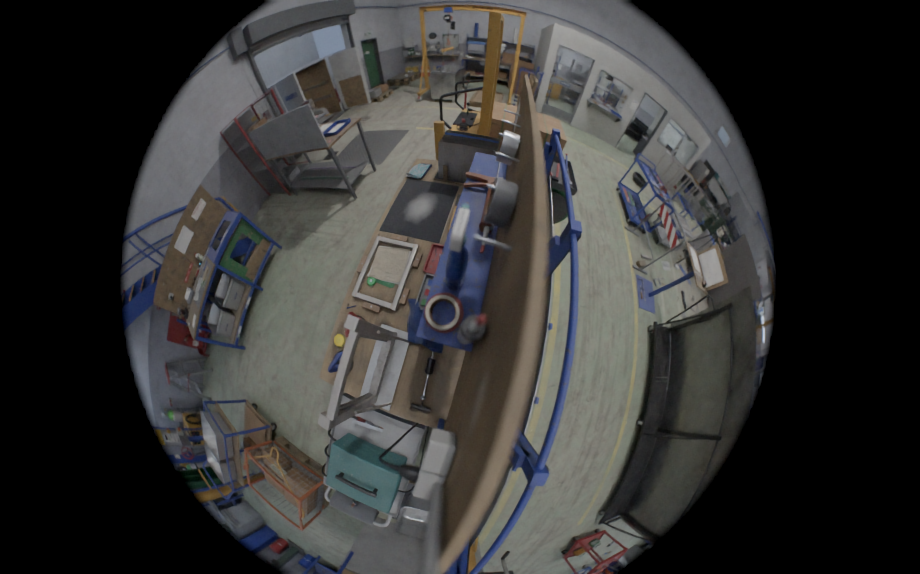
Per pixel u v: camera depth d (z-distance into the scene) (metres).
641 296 1.778
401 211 1.105
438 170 1.146
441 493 0.190
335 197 2.382
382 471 0.563
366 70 3.255
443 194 1.148
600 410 1.382
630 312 1.743
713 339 0.616
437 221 1.073
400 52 3.868
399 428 0.804
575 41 1.294
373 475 0.551
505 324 0.239
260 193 2.376
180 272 0.730
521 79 3.373
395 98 3.835
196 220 0.871
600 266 1.963
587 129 3.259
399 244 0.999
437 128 1.239
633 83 1.368
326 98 3.354
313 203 2.373
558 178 1.376
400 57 4.061
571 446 1.275
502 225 0.406
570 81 3.361
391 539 0.708
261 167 1.922
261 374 1.505
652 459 0.782
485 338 0.363
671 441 0.661
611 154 3.049
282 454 1.010
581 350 1.634
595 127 3.081
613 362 1.556
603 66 1.499
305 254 2.058
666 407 1.047
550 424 0.341
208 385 1.257
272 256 2.072
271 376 1.513
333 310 1.810
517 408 0.141
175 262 0.628
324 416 0.382
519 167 0.405
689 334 1.060
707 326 0.761
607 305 1.788
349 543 0.691
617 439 1.205
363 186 2.428
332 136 1.575
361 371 0.799
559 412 0.342
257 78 0.890
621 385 1.449
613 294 1.832
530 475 0.290
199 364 1.176
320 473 1.061
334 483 0.508
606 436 1.251
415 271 0.971
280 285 1.914
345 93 3.331
